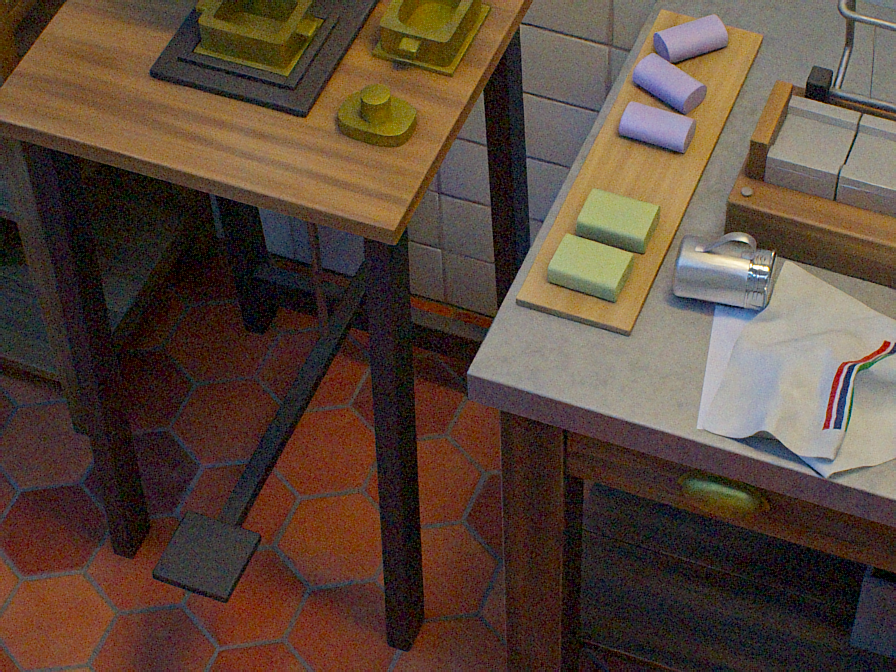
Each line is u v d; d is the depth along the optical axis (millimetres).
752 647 2850
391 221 2394
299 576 3168
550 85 3021
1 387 3396
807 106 2412
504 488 2512
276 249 3546
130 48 2575
